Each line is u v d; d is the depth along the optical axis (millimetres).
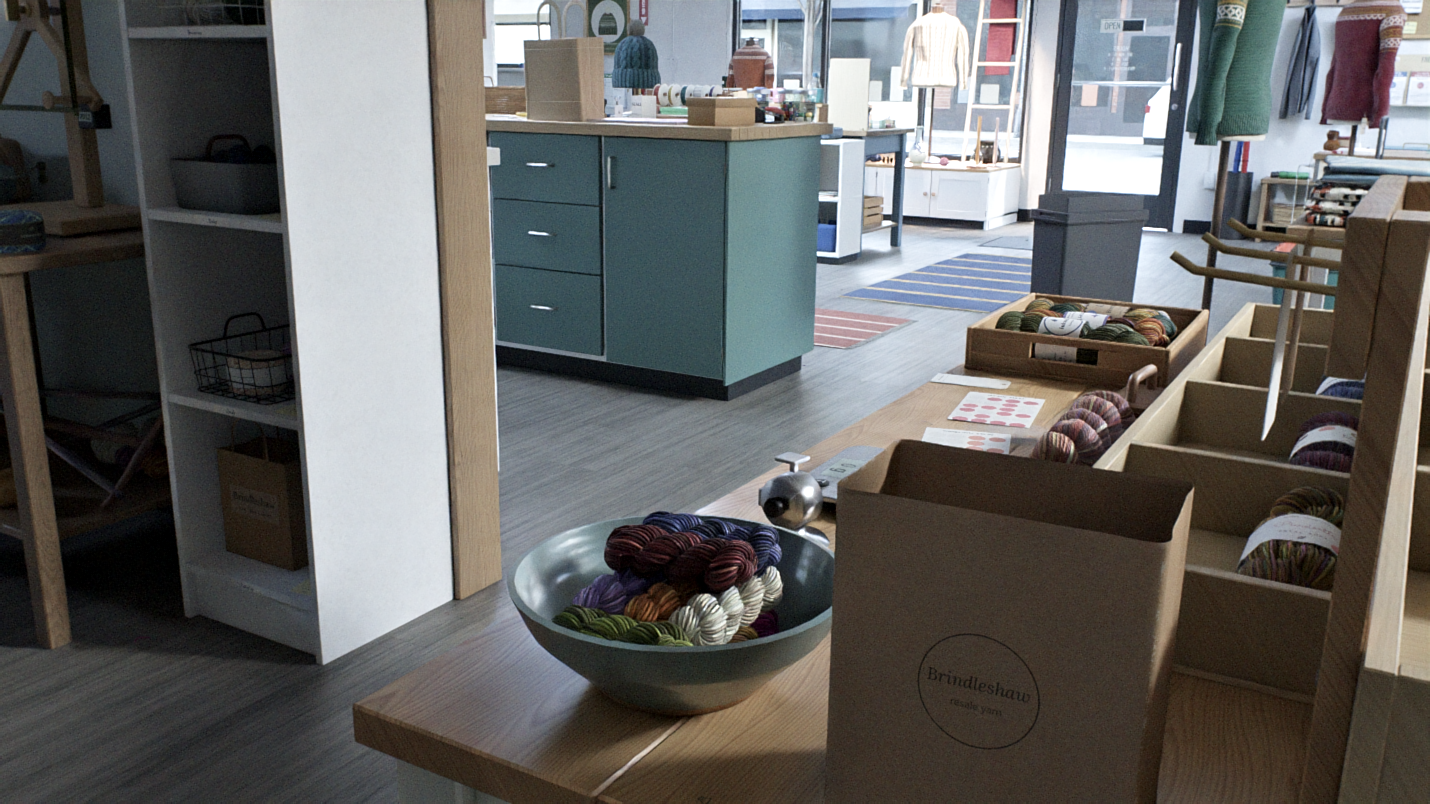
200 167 2153
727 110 3919
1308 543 879
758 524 874
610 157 4014
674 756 705
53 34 2353
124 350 2946
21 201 2968
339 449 2193
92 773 1880
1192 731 740
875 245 8102
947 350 4947
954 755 596
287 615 2288
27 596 2509
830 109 7363
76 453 2628
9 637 2326
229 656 2263
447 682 787
